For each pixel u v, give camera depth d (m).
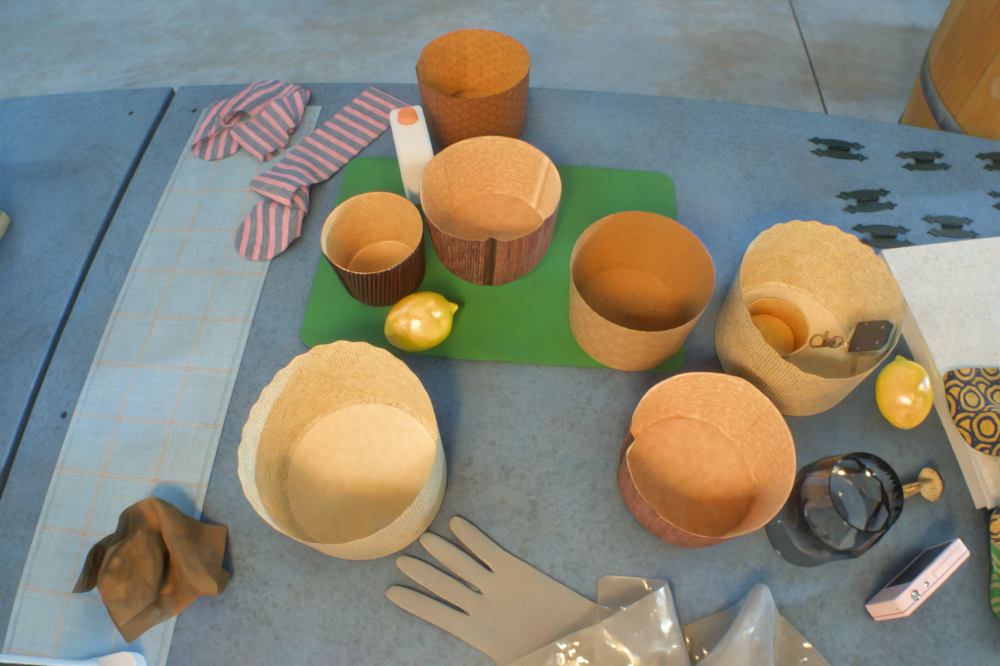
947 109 1.166
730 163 0.807
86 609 0.554
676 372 0.668
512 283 0.718
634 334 0.585
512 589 0.568
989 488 0.564
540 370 0.671
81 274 0.746
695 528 0.590
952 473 0.608
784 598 0.559
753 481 0.610
